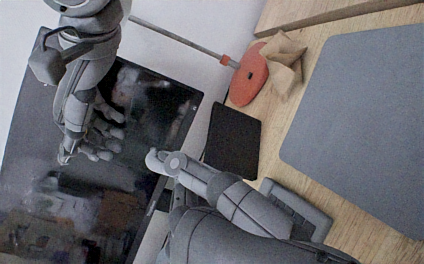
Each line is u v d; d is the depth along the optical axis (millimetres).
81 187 433
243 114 416
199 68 610
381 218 185
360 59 264
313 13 392
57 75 166
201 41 597
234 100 524
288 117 365
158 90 426
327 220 226
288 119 363
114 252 486
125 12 383
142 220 484
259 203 140
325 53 326
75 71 244
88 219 453
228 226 135
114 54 270
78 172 425
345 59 287
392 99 212
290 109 367
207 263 131
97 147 364
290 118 359
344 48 294
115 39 241
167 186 653
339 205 233
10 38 471
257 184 376
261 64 465
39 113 381
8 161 385
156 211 659
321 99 306
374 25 262
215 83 630
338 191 236
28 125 381
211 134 372
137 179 458
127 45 550
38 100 376
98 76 258
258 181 377
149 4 543
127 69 403
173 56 586
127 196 462
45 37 150
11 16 462
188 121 456
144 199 473
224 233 132
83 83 254
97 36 230
